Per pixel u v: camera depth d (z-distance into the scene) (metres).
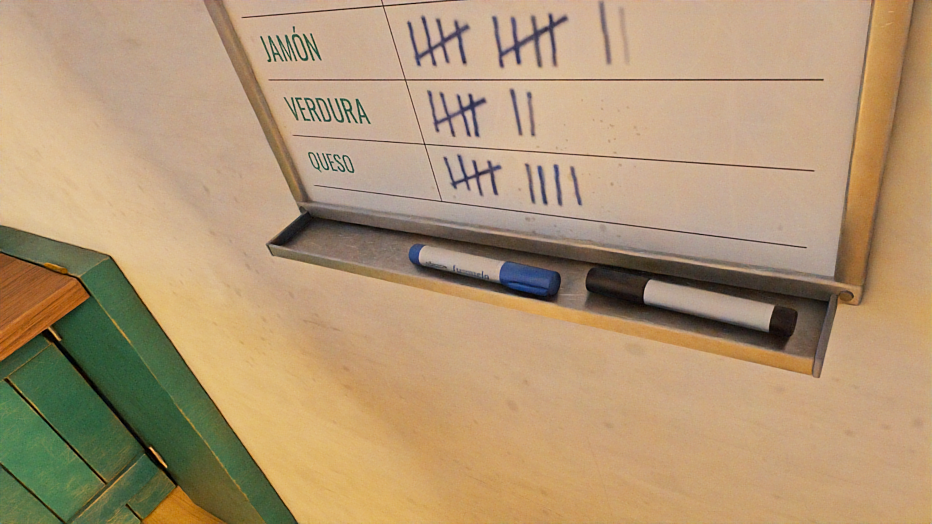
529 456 0.732
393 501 1.070
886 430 0.444
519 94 0.423
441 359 0.700
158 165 0.765
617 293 0.431
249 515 1.460
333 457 1.091
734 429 0.524
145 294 1.077
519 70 0.412
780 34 0.319
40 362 1.326
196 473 1.479
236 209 0.732
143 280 1.040
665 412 0.557
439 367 0.713
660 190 0.412
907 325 0.387
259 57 0.538
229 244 0.797
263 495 1.402
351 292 0.712
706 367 0.497
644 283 0.421
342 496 1.202
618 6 0.353
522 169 0.462
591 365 0.570
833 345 0.424
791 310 0.374
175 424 1.285
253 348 0.972
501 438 0.740
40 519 1.376
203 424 1.243
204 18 0.553
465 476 0.857
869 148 0.325
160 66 0.633
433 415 0.795
